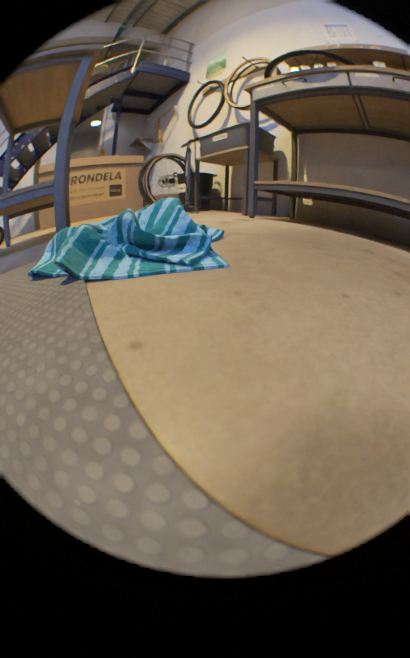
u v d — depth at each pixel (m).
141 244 0.255
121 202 2.028
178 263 0.229
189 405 0.070
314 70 0.428
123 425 0.051
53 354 0.074
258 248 0.342
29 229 2.048
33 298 0.127
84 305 0.129
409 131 0.459
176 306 0.148
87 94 0.998
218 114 1.647
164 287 0.180
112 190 1.886
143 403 0.067
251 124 0.845
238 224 0.709
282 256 0.298
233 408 0.069
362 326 0.121
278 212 1.559
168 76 1.509
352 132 0.813
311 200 1.310
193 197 1.734
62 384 0.059
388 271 0.261
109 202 1.916
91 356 0.082
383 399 0.059
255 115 0.806
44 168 1.135
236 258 0.277
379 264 0.300
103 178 1.744
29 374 0.054
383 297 0.166
